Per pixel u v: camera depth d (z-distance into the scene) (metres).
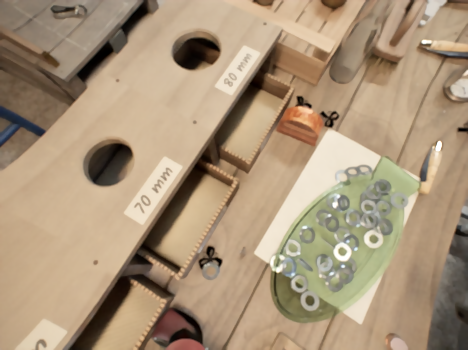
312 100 0.560
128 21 1.211
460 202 0.498
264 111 0.529
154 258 0.409
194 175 0.485
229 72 0.397
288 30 0.489
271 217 0.482
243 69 0.399
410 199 0.497
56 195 0.335
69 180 0.341
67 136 0.360
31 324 0.293
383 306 0.441
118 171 0.485
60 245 0.316
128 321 0.410
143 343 0.382
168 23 0.424
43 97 1.462
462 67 0.590
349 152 0.524
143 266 0.403
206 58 0.560
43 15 1.055
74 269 0.308
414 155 0.526
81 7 1.078
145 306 0.417
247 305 0.440
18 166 0.346
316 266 0.447
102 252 0.315
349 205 0.479
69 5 1.077
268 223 0.479
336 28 0.613
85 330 0.407
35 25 1.039
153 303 0.419
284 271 0.438
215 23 0.426
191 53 0.572
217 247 0.464
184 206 0.467
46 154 0.351
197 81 0.391
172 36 0.416
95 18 1.066
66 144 0.356
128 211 0.330
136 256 0.431
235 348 0.418
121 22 1.079
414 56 0.600
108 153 0.485
